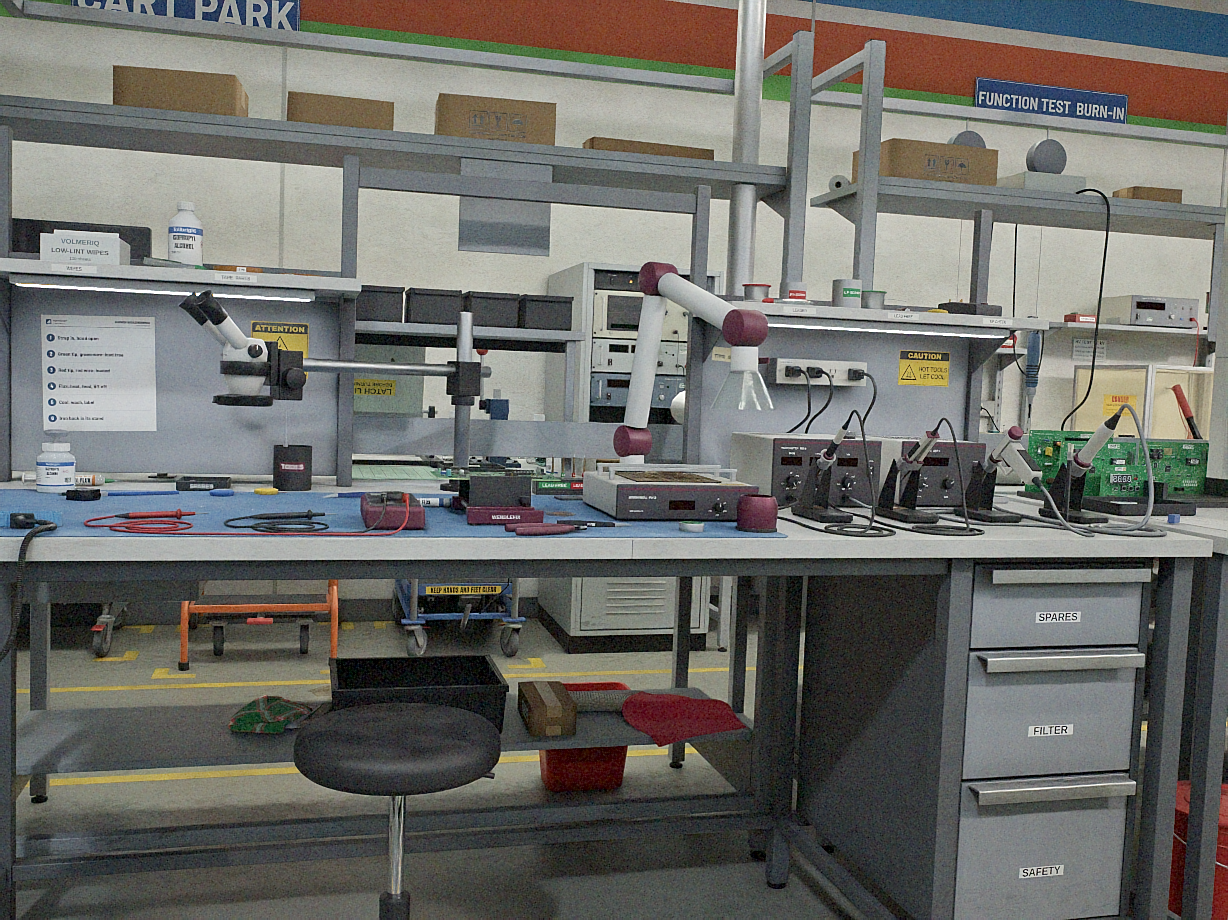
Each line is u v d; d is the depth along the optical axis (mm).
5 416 2136
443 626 5118
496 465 2819
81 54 4692
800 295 2442
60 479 1989
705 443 2515
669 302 4714
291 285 2024
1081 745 2028
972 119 3193
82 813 2862
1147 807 2055
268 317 2258
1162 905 2052
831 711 2418
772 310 2262
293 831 2459
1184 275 6155
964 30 5709
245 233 4909
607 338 4877
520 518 1796
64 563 1547
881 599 2218
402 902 1853
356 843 2337
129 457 2212
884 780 2193
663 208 2437
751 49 2601
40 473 1985
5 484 2111
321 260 4998
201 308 1923
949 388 2660
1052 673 2001
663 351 4723
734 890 2570
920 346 2632
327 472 2310
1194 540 1973
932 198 2732
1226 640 2058
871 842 2238
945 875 1930
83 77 4701
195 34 2659
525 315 2508
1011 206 2804
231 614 4394
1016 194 2787
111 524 1640
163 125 2282
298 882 2526
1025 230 5884
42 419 2167
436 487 2361
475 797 3072
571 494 2307
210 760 2438
